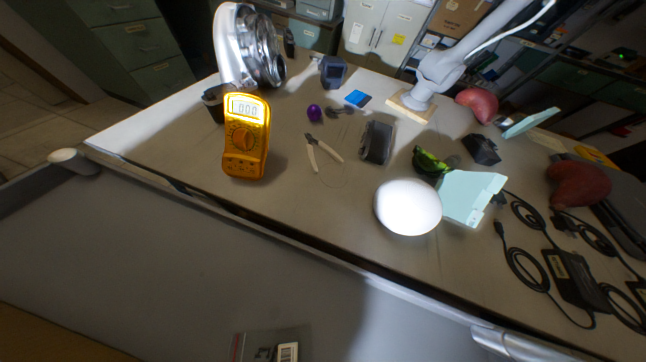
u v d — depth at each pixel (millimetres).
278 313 150
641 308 258
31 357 96
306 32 1519
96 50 880
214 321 140
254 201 248
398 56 1540
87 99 1199
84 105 1199
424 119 460
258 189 261
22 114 1068
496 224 297
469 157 416
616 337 226
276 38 383
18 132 992
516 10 322
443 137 451
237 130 226
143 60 990
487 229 294
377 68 1681
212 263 163
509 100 1832
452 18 1400
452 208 249
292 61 567
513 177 400
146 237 166
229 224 187
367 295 170
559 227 319
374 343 149
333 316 156
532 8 1088
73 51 964
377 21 1394
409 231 204
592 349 212
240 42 322
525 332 536
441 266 241
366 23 1429
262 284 160
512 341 140
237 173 242
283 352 130
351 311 160
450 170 279
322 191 280
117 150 257
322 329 149
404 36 1411
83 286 138
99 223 166
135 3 872
